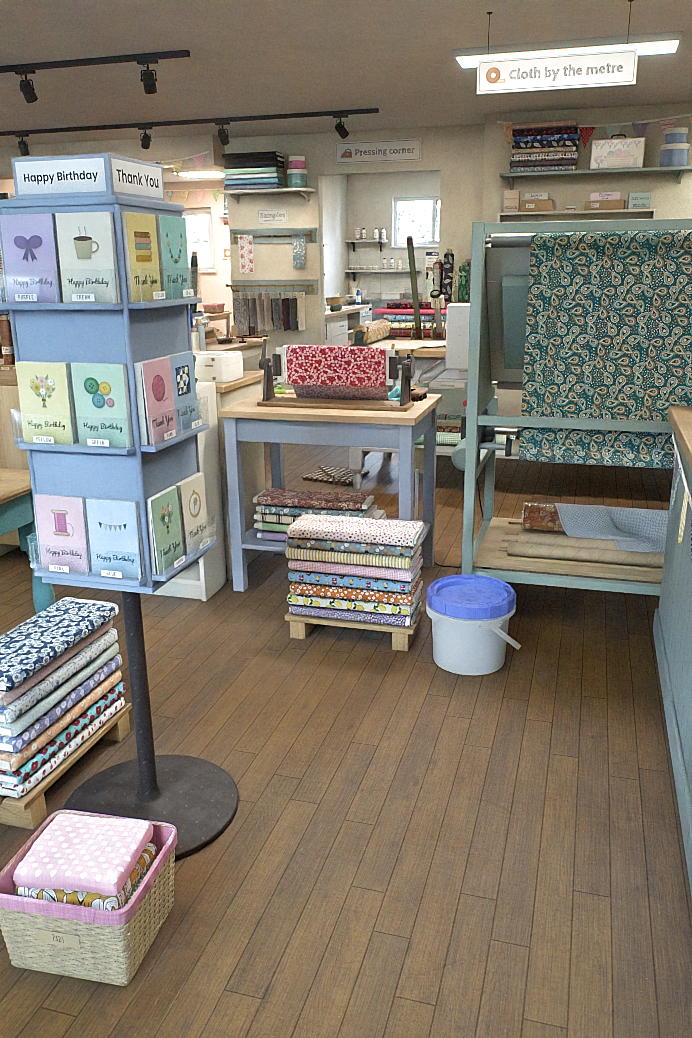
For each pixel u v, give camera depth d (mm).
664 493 5085
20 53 4607
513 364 3303
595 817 2139
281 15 3957
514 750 2435
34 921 1631
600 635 3174
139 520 1783
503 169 6773
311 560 3100
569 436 3014
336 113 6458
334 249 10900
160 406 1771
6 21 4001
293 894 1889
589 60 3887
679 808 2023
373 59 4837
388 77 5314
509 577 3162
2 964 1709
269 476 5598
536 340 2977
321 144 7573
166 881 1786
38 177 1652
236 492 3504
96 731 2395
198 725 2586
